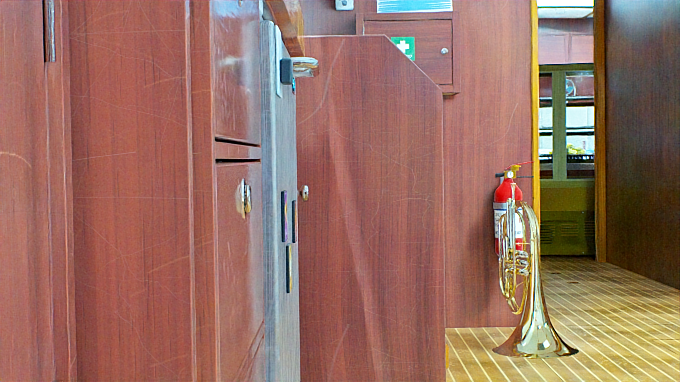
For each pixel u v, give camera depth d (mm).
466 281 4400
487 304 4403
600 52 6994
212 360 692
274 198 1119
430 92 1945
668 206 5682
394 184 1950
